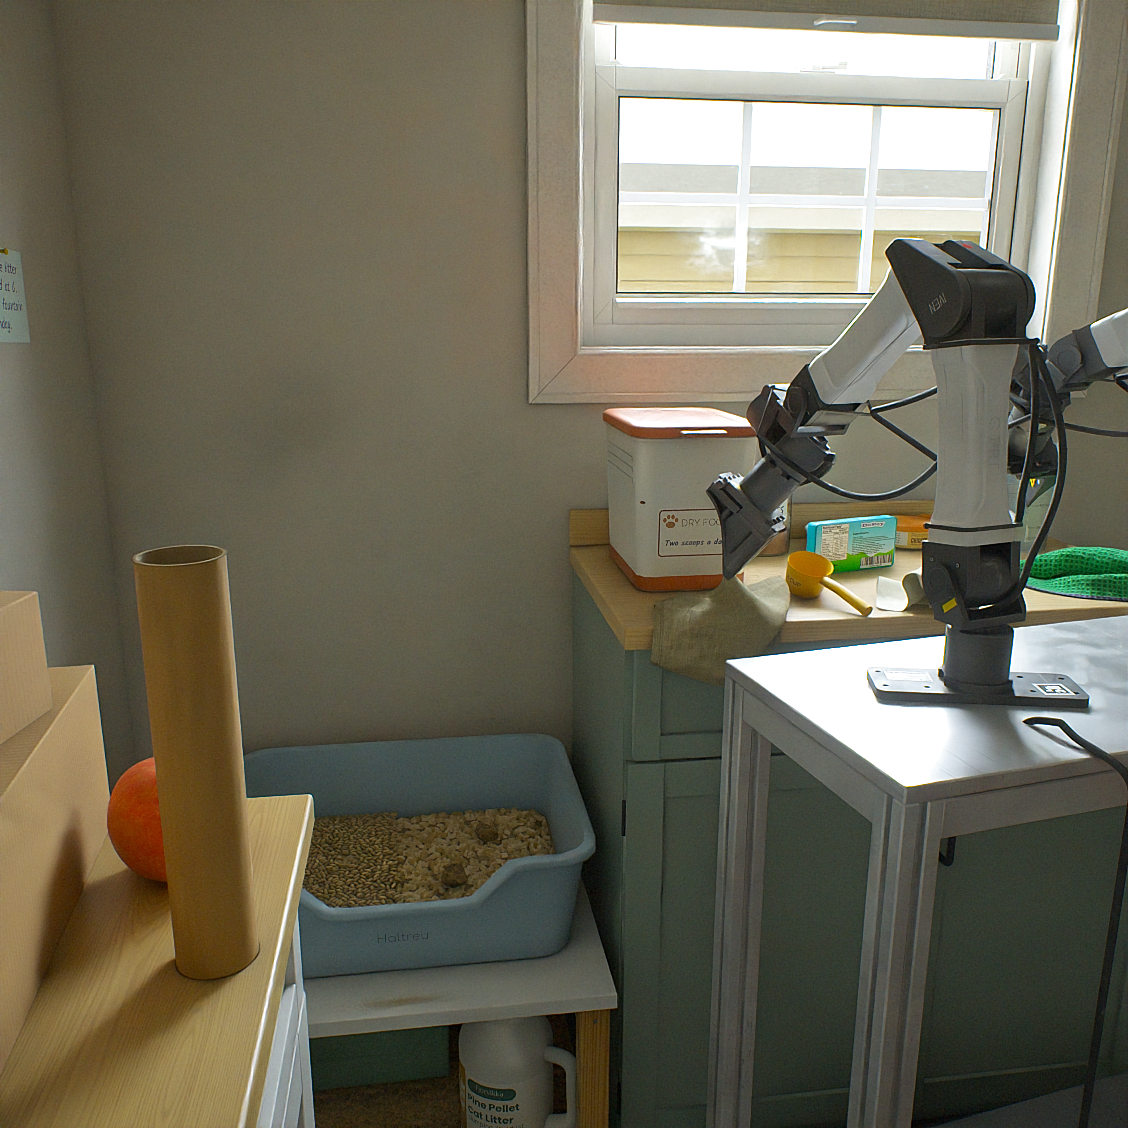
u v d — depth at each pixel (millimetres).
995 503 963
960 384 953
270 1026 535
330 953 1318
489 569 1690
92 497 1506
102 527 1549
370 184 1517
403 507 1643
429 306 1573
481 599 1700
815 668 1073
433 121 1509
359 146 1502
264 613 1652
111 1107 466
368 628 1684
